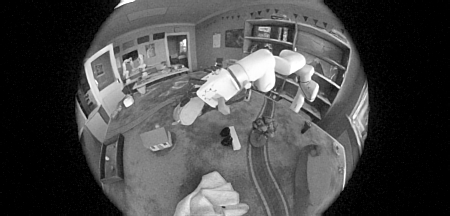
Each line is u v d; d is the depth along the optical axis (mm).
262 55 182
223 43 2356
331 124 883
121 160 146
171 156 241
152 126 336
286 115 435
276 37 1223
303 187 111
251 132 345
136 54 1831
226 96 249
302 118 410
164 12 1082
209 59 3247
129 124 316
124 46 1248
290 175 178
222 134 316
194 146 286
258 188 168
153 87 714
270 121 233
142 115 388
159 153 237
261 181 185
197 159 247
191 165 228
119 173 94
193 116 257
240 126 372
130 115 374
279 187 155
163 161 219
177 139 302
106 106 897
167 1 641
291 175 177
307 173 135
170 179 176
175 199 126
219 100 201
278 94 1545
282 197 123
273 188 158
